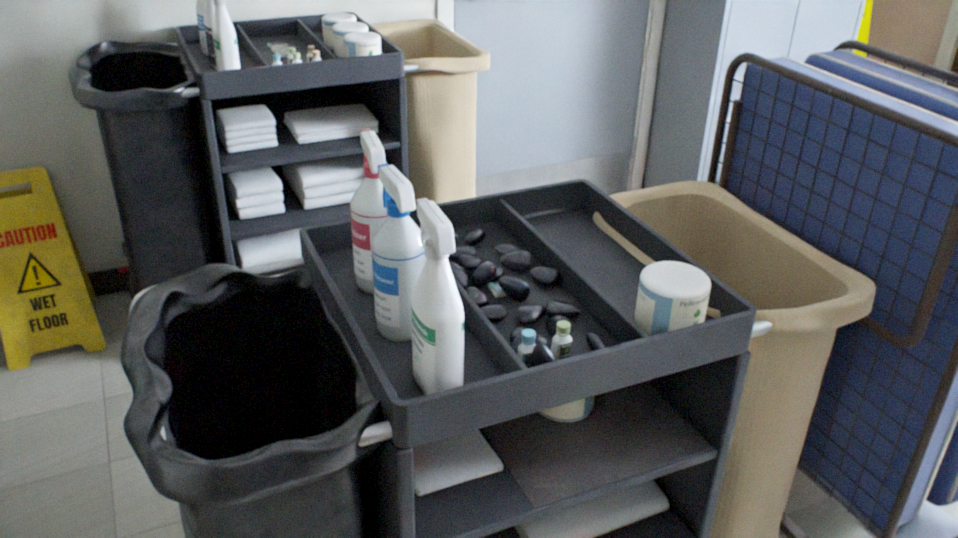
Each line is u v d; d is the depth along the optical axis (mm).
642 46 3605
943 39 4549
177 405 1428
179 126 2424
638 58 3626
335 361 1411
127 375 1262
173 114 2400
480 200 1671
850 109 1591
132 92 2292
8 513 2194
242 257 2749
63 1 2621
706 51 3365
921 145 1460
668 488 1652
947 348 1498
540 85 3486
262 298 1513
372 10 3041
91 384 2664
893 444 1637
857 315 1469
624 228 1641
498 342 1264
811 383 1568
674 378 1556
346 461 1132
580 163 3764
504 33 3305
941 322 1483
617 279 1524
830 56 1855
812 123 1676
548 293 1477
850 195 1622
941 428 1611
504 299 1457
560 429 1507
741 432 1574
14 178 2595
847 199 1630
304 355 1587
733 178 1928
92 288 3052
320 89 3065
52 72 2704
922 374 1541
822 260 1578
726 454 1480
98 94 2267
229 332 1540
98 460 2370
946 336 1490
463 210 1666
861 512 1752
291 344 1578
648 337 1261
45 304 2711
